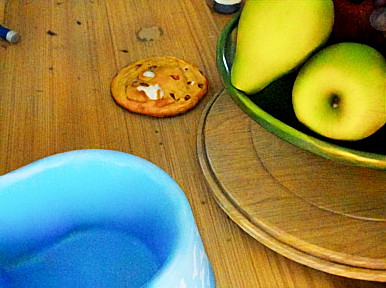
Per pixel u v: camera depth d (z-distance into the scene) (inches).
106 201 18.06
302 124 16.34
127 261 17.86
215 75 25.76
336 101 15.86
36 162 16.89
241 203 18.63
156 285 13.73
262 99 18.31
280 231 17.75
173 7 30.48
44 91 24.78
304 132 16.77
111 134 22.67
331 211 18.39
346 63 15.05
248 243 18.65
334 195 18.89
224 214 19.59
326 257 17.21
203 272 15.93
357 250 17.18
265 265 18.00
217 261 18.11
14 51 27.18
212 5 30.68
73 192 17.74
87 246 18.30
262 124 16.74
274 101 18.94
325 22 15.62
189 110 23.72
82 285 17.15
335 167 19.89
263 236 17.89
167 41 27.90
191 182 20.72
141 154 21.82
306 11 15.28
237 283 17.49
